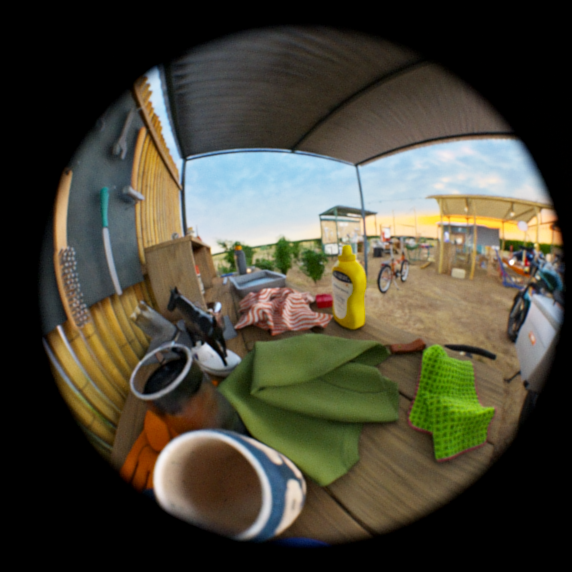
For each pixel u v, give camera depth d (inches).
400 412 4.39
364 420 4.41
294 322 14.36
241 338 12.61
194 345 8.74
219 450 2.37
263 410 5.41
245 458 2.85
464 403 2.56
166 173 22.02
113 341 5.95
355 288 10.91
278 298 19.53
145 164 10.90
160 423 2.84
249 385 6.62
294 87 15.72
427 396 4.19
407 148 47.92
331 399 5.87
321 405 5.48
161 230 24.03
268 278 35.15
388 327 11.55
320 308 17.20
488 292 57.09
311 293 22.42
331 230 287.57
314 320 13.24
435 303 68.02
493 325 29.89
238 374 7.06
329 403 5.59
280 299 19.15
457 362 4.68
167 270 15.01
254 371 6.93
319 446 3.63
